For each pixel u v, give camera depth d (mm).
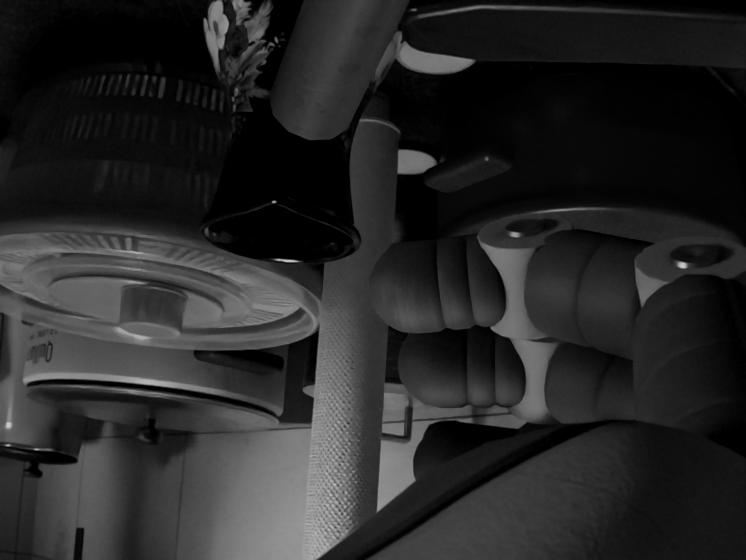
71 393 751
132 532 1186
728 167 523
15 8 483
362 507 489
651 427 51
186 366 739
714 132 520
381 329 524
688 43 262
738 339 72
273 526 974
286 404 1008
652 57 273
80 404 789
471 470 51
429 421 848
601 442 50
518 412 118
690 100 516
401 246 109
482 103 547
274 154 370
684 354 72
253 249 422
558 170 499
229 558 1018
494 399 117
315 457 501
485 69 532
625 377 104
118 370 724
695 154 503
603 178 490
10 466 1414
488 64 526
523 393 115
